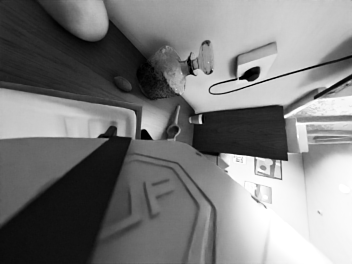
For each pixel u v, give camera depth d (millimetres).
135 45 233
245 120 519
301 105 378
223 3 146
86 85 147
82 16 99
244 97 427
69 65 129
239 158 2887
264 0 137
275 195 2266
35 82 104
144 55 261
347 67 221
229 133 556
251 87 351
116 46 186
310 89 317
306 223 1900
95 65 156
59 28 118
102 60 165
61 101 65
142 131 111
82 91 143
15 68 92
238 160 2891
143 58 250
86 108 72
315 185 1781
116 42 186
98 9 104
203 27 182
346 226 1268
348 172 1279
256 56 204
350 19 142
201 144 646
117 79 174
